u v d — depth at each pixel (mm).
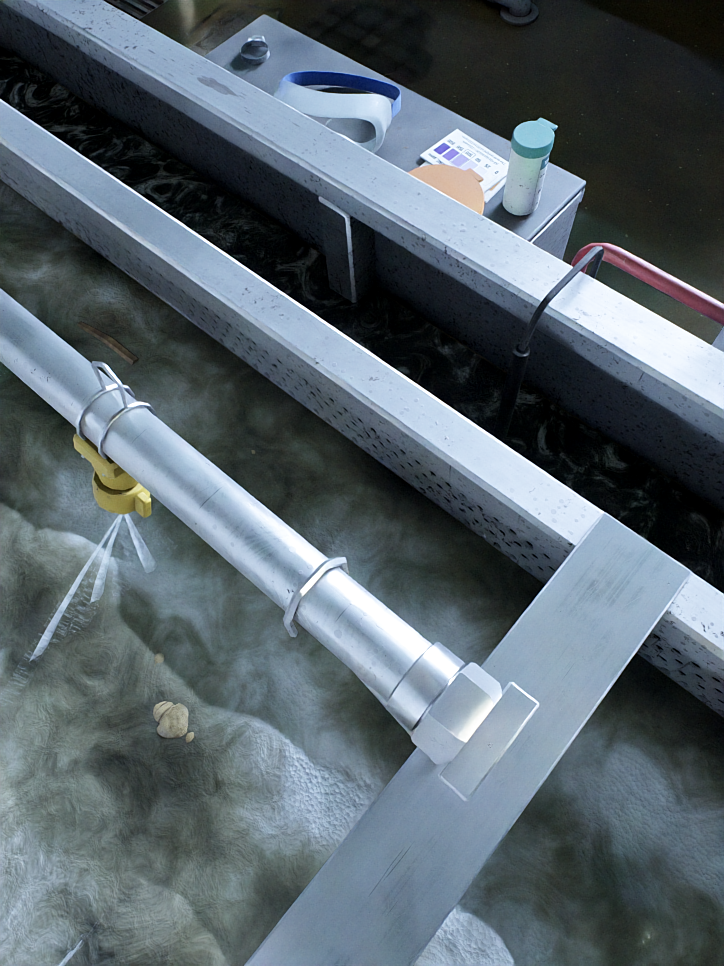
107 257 765
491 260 596
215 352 707
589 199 1729
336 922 401
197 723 556
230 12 2118
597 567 484
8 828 525
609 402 671
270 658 571
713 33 1976
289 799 523
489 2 2082
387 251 742
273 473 647
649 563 483
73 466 647
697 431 618
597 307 570
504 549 596
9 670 575
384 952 394
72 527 625
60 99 958
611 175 1760
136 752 548
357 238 708
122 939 479
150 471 361
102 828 520
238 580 601
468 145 936
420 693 304
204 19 2109
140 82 752
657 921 480
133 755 547
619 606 471
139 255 671
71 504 637
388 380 564
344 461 647
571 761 522
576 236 1680
